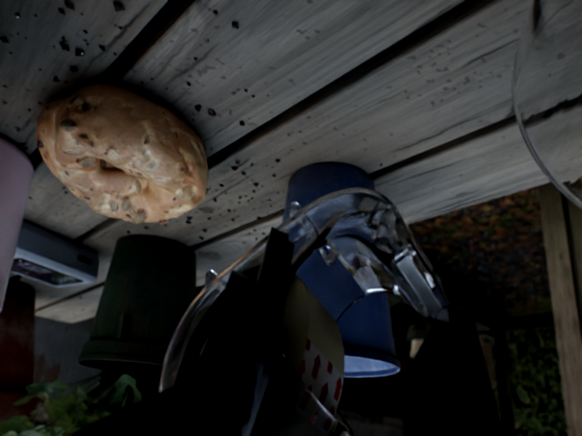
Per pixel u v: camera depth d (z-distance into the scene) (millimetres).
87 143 217
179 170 235
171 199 261
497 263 2961
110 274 398
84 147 222
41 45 206
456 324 119
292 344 128
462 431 99
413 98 221
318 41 193
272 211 343
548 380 3874
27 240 385
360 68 215
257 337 93
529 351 4028
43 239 398
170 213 275
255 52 201
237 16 185
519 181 282
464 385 105
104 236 412
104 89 217
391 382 2413
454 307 123
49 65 218
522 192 2120
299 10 180
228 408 83
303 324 129
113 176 260
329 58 202
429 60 199
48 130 231
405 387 136
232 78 217
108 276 400
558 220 1873
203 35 195
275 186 308
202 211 351
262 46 198
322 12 180
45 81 228
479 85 210
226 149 284
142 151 221
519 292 3436
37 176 318
